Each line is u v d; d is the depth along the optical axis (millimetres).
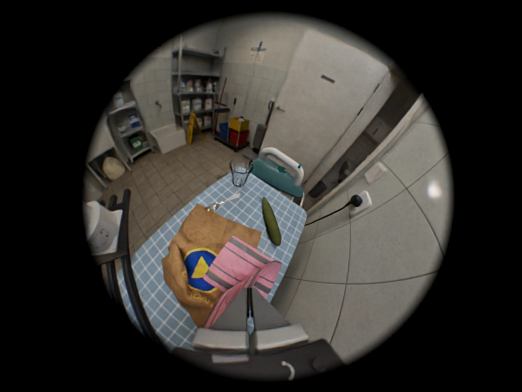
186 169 1333
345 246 249
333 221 389
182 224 231
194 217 254
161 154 1311
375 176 260
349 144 954
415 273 54
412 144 134
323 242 363
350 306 116
